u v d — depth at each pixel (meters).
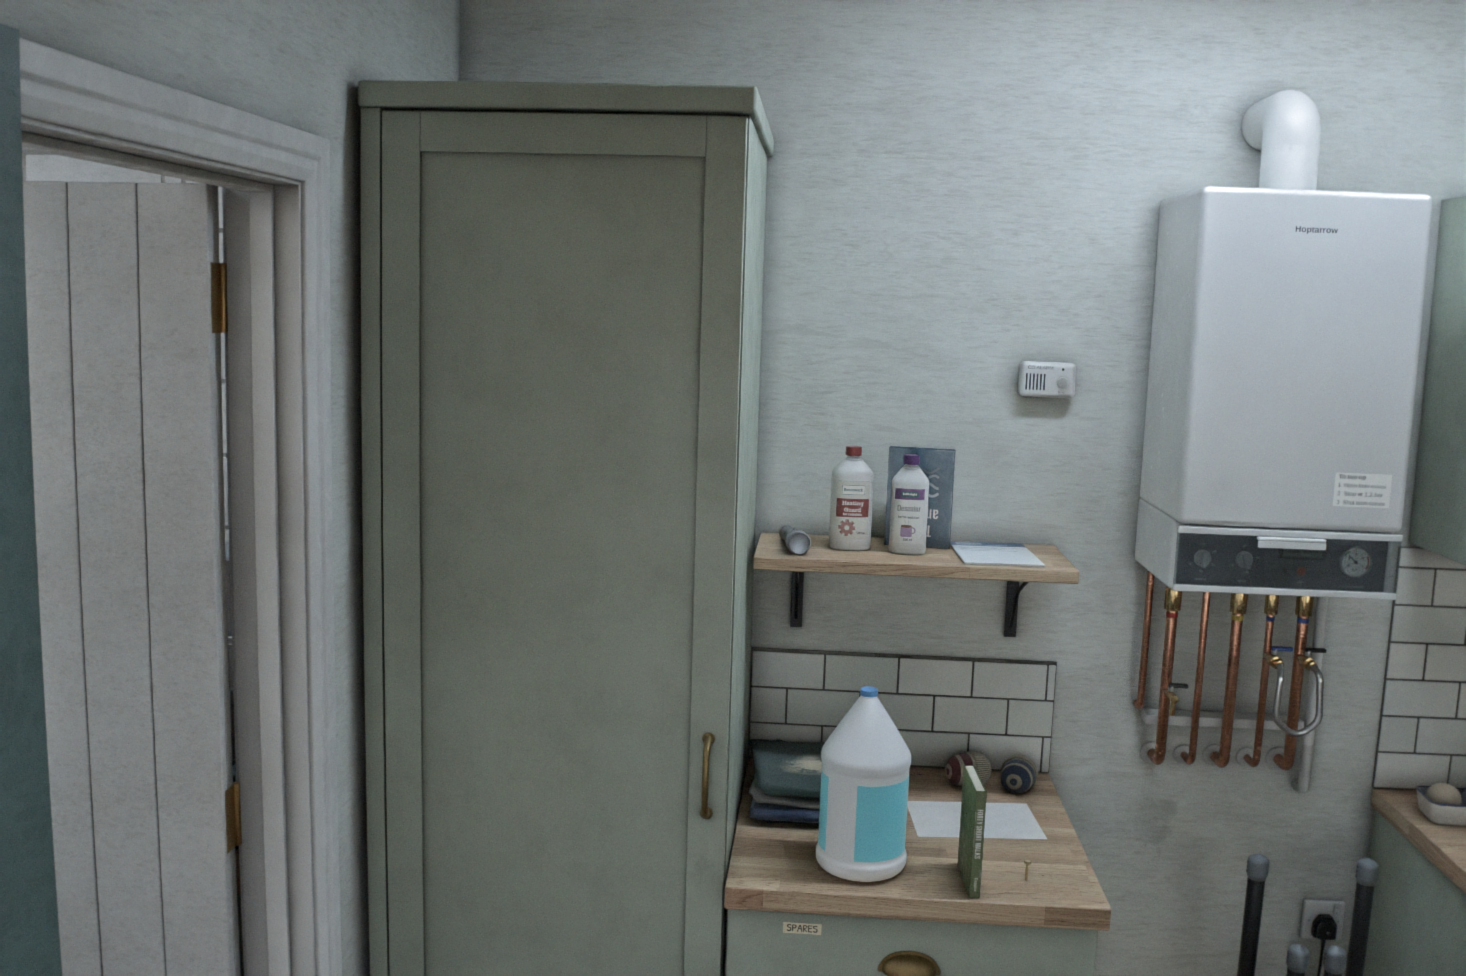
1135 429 2.521
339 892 2.003
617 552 2.040
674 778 2.083
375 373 2.022
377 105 1.953
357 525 2.078
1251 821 2.609
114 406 1.800
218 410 1.819
